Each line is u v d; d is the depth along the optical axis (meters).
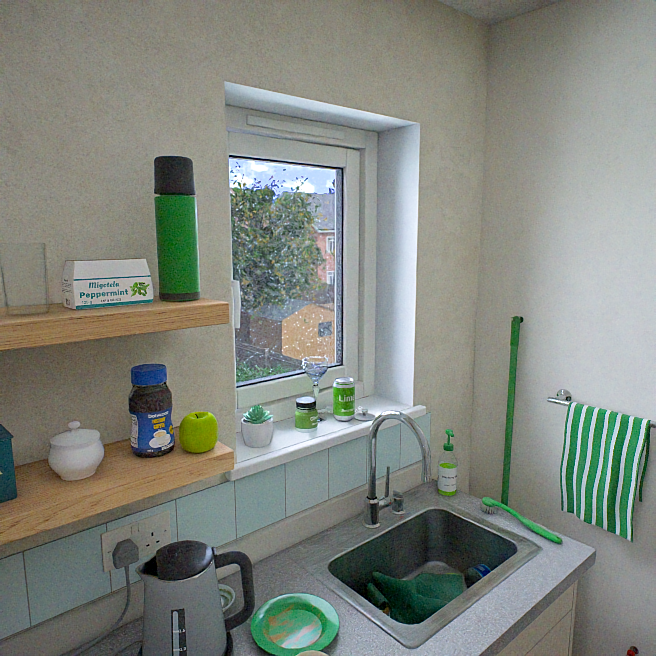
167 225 0.952
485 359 1.848
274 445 1.370
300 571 1.281
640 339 1.460
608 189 1.480
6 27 0.861
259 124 1.370
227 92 1.210
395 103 1.465
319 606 1.138
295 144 1.493
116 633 1.081
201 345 1.165
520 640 1.231
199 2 1.066
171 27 1.035
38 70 0.897
